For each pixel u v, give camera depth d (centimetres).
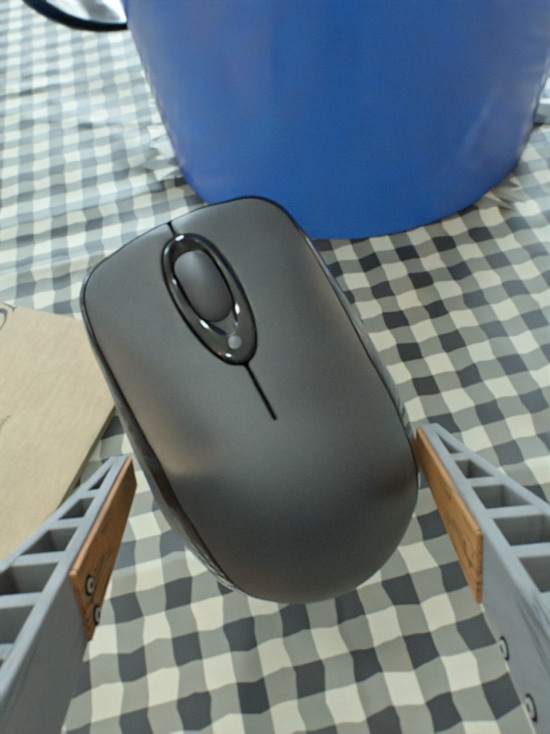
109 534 12.3
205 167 32.4
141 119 41.2
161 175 37.0
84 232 35.3
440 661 20.9
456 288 30.1
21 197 37.8
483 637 21.2
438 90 25.9
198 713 20.9
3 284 33.6
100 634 22.7
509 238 31.6
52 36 49.0
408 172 29.2
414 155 28.4
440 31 23.7
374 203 30.5
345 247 32.4
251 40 24.3
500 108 28.5
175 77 28.4
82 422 27.5
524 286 29.7
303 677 21.1
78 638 10.5
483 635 21.3
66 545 11.9
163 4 25.2
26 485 26.0
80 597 10.5
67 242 35.0
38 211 36.9
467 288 30.0
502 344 27.9
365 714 20.3
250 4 23.1
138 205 36.2
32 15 51.5
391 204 30.7
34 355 30.0
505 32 25.0
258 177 30.5
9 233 36.0
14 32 50.1
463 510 10.9
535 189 33.4
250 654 21.7
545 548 9.5
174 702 21.2
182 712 21.0
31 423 27.8
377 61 24.3
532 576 9.5
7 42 49.3
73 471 26.2
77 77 45.1
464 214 32.9
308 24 23.2
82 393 28.4
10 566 10.7
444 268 30.9
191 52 26.3
